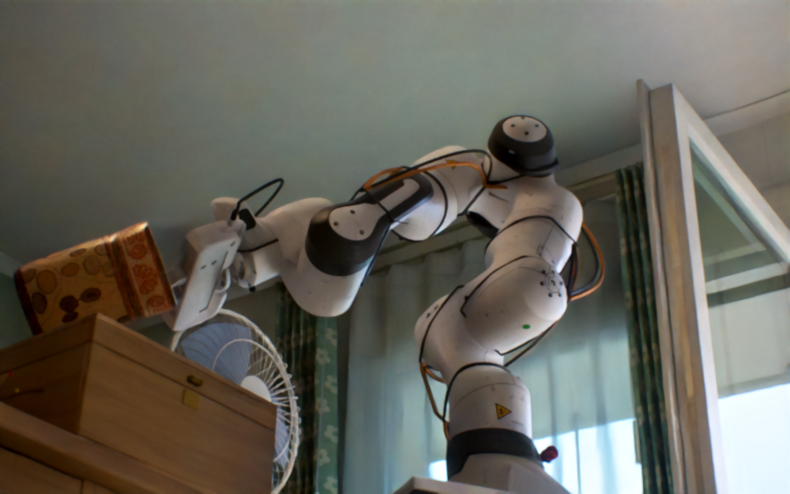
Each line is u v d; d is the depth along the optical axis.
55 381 1.389
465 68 3.719
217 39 3.635
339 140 4.040
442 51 3.656
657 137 2.886
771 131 3.804
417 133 3.998
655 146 2.879
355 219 1.763
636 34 3.576
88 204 4.401
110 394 1.379
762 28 3.546
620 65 3.693
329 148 4.079
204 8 3.525
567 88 3.789
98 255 1.641
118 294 1.637
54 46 3.682
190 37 3.631
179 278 1.733
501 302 1.732
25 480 1.276
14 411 1.245
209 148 4.096
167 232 4.547
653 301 3.568
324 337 4.227
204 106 3.906
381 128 3.980
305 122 3.963
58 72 3.783
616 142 4.016
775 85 3.759
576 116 3.905
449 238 4.359
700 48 3.623
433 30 3.579
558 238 1.903
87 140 4.075
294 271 1.834
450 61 3.693
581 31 3.570
